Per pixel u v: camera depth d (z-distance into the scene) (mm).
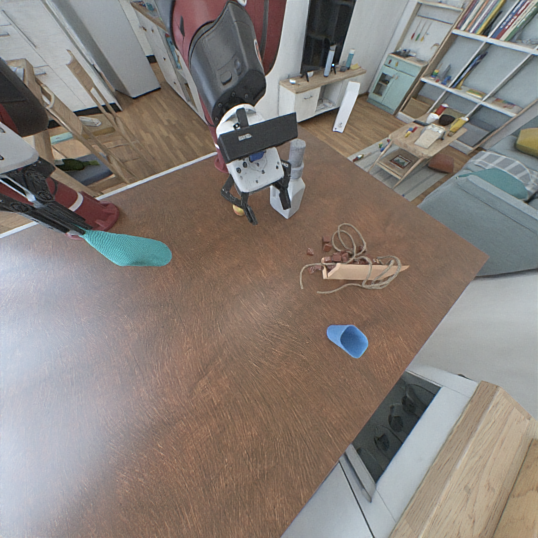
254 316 396
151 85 2451
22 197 344
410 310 414
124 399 320
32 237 476
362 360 362
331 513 298
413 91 2107
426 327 397
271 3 315
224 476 279
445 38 1772
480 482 239
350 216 548
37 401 315
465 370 674
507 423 270
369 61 2236
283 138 176
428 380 395
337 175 641
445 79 1879
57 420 304
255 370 347
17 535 246
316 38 1526
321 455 293
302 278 444
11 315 381
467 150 2001
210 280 434
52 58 1665
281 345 370
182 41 149
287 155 689
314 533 290
